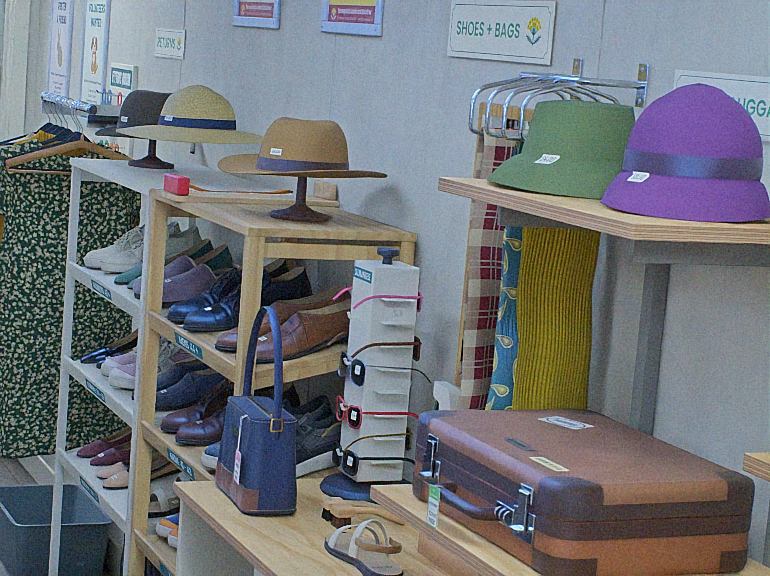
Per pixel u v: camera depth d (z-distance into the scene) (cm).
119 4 580.3
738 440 257.6
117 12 582.4
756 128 232.7
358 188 391.0
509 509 238.8
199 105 426.0
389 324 335.5
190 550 345.0
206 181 439.1
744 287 257.0
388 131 376.4
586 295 285.4
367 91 387.4
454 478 254.3
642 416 277.3
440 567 300.7
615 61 291.5
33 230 515.8
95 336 528.0
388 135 376.4
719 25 264.2
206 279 420.9
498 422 263.6
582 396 291.3
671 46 276.1
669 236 219.6
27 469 687.7
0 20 694.7
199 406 407.8
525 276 280.1
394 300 335.1
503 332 287.7
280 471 323.3
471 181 264.4
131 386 446.2
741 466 256.8
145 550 407.1
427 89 358.8
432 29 357.2
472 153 339.4
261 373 353.1
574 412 275.6
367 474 342.0
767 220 237.7
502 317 287.4
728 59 261.9
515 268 286.4
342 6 400.7
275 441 322.8
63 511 596.2
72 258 481.2
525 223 264.8
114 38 585.3
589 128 253.6
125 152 563.7
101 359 479.5
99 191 521.8
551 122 254.6
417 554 308.1
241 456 325.8
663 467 242.9
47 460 662.0
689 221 226.1
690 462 247.4
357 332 342.3
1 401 519.8
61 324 523.7
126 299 424.9
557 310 283.0
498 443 249.4
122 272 465.1
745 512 239.2
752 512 254.1
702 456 266.0
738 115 230.5
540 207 239.1
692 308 269.3
